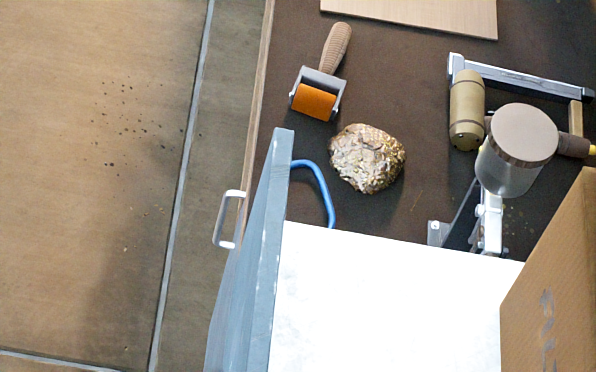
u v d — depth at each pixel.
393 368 1.067
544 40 2.324
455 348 1.088
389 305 1.098
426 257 1.131
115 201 3.038
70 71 3.212
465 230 1.981
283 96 2.143
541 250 1.024
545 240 1.018
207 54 3.322
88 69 3.226
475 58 2.269
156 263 2.972
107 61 3.250
